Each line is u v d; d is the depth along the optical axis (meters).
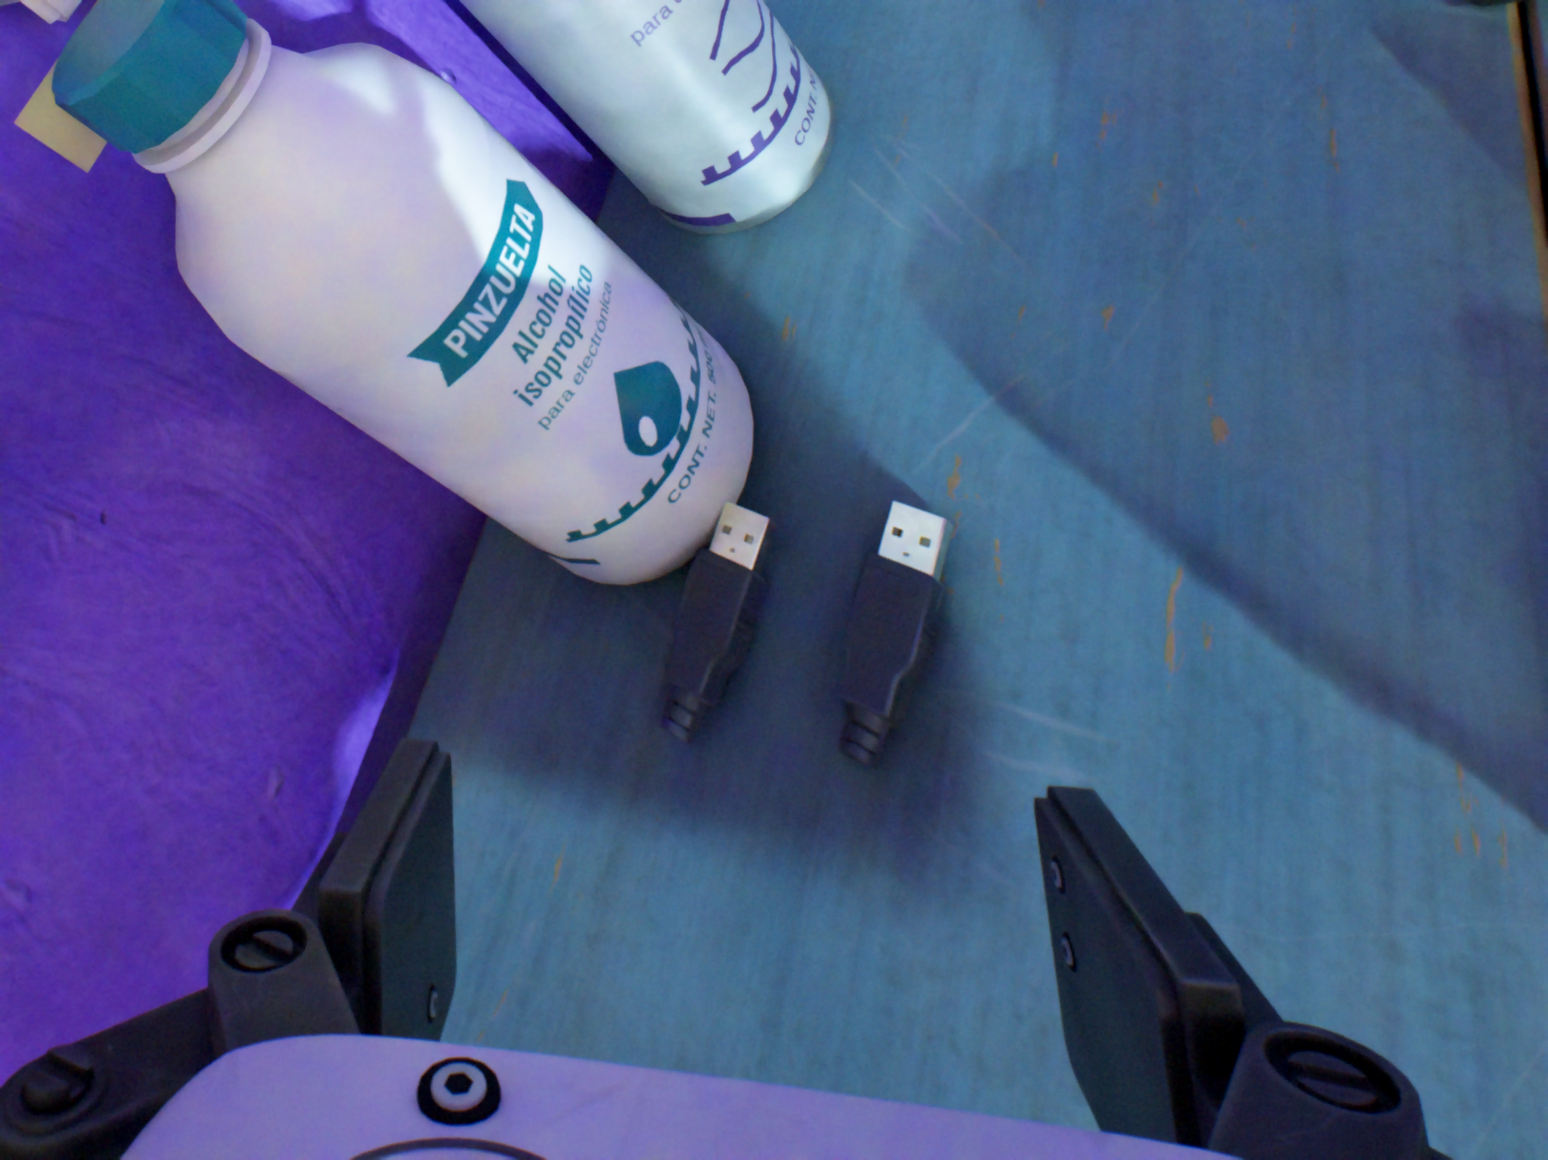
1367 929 0.160
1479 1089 0.145
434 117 0.207
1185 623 0.196
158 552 0.258
